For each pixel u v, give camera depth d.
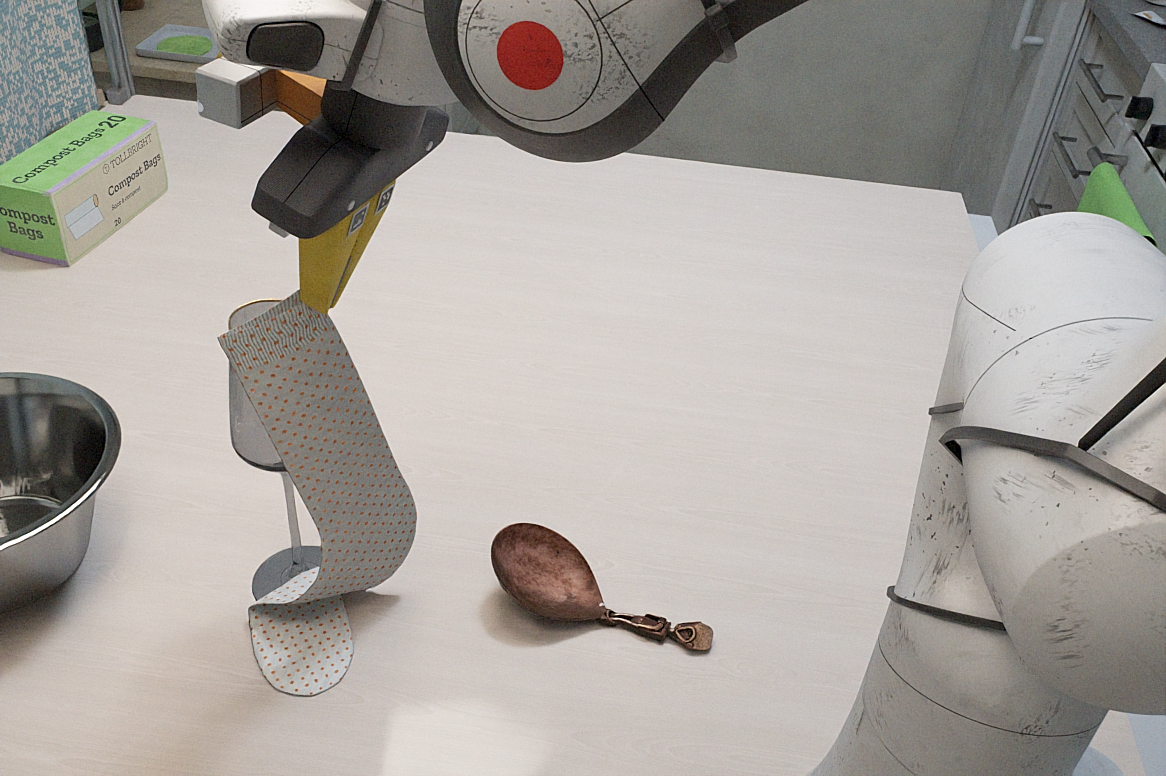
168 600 0.774
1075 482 0.369
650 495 0.894
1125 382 0.377
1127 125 1.873
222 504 0.854
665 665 0.757
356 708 0.713
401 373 1.005
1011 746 0.498
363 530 0.742
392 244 1.190
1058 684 0.385
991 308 0.473
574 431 0.954
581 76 0.365
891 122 3.124
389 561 0.772
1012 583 0.378
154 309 1.061
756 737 0.715
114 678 0.719
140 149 1.184
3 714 0.692
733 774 0.691
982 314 0.477
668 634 0.772
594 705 0.726
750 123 3.189
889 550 0.861
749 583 0.823
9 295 1.065
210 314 1.061
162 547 0.814
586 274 1.165
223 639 0.750
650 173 1.370
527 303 1.113
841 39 3.007
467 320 1.081
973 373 0.460
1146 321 0.420
